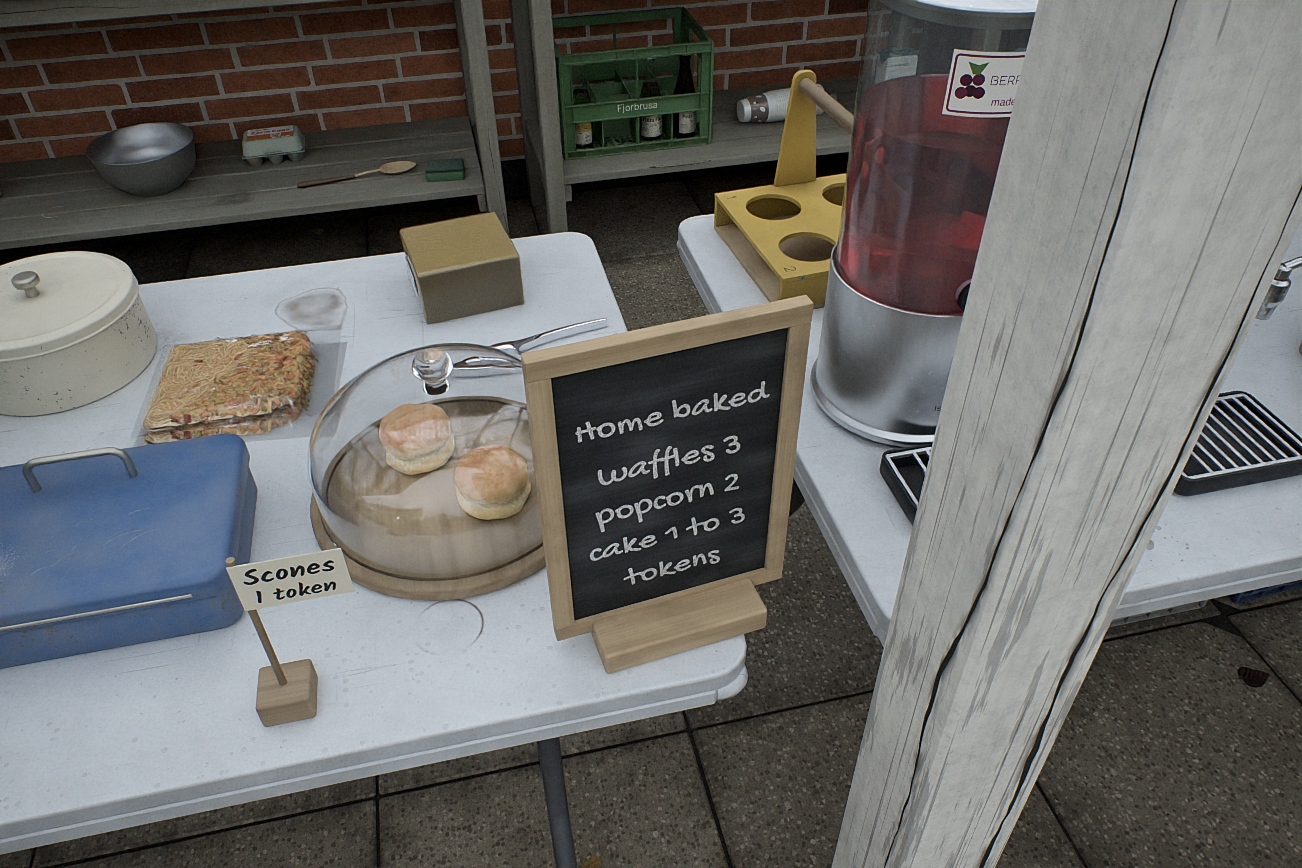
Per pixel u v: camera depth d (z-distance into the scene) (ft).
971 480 1.782
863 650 5.505
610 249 9.045
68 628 2.504
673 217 9.513
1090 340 1.404
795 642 5.554
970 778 2.227
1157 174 1.240
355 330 3.756
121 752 2.360
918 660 2.150
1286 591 5.799
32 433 3.300
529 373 1.977
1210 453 3.127
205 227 9.292
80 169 8.245
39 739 2.390
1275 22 1.137
